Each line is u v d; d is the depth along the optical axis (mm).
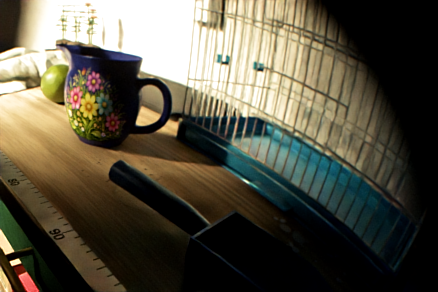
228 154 383
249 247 253
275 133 488
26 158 398
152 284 250
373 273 234
